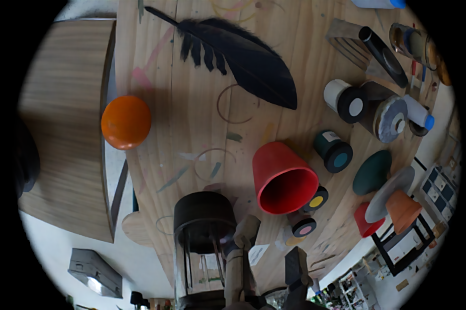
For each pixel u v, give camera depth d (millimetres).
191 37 254
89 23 203
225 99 319
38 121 254
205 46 263
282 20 261
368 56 314
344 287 4351
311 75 322
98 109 289
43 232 1410
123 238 1618
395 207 387
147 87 280
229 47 271
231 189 430
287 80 318
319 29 275
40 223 1325
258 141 376
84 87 260
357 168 490
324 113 371
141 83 274
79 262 1495
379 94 297
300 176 376
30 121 245
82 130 300
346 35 214
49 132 276
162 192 398
